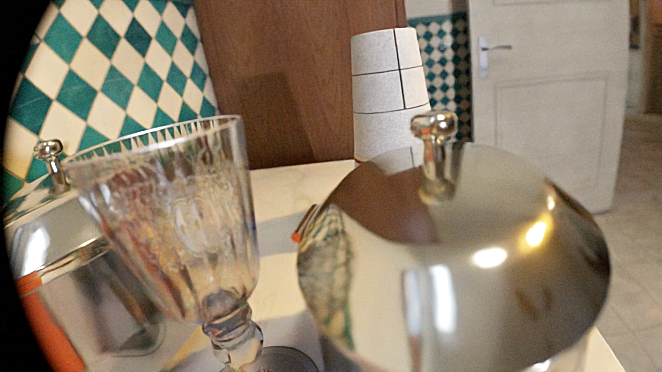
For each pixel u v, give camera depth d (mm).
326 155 681
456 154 148
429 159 138
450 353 73
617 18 1455
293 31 592
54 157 178
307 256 119
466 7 1446
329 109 643
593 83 1573
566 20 1452
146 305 172
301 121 657
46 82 293
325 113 647
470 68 1539
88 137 352
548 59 1517
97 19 364
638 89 3948
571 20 1453
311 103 641
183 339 199
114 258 158
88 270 146
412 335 78
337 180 520
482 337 74
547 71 1538
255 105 651
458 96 1755
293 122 659
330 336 88
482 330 74
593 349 174
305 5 573
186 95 558
